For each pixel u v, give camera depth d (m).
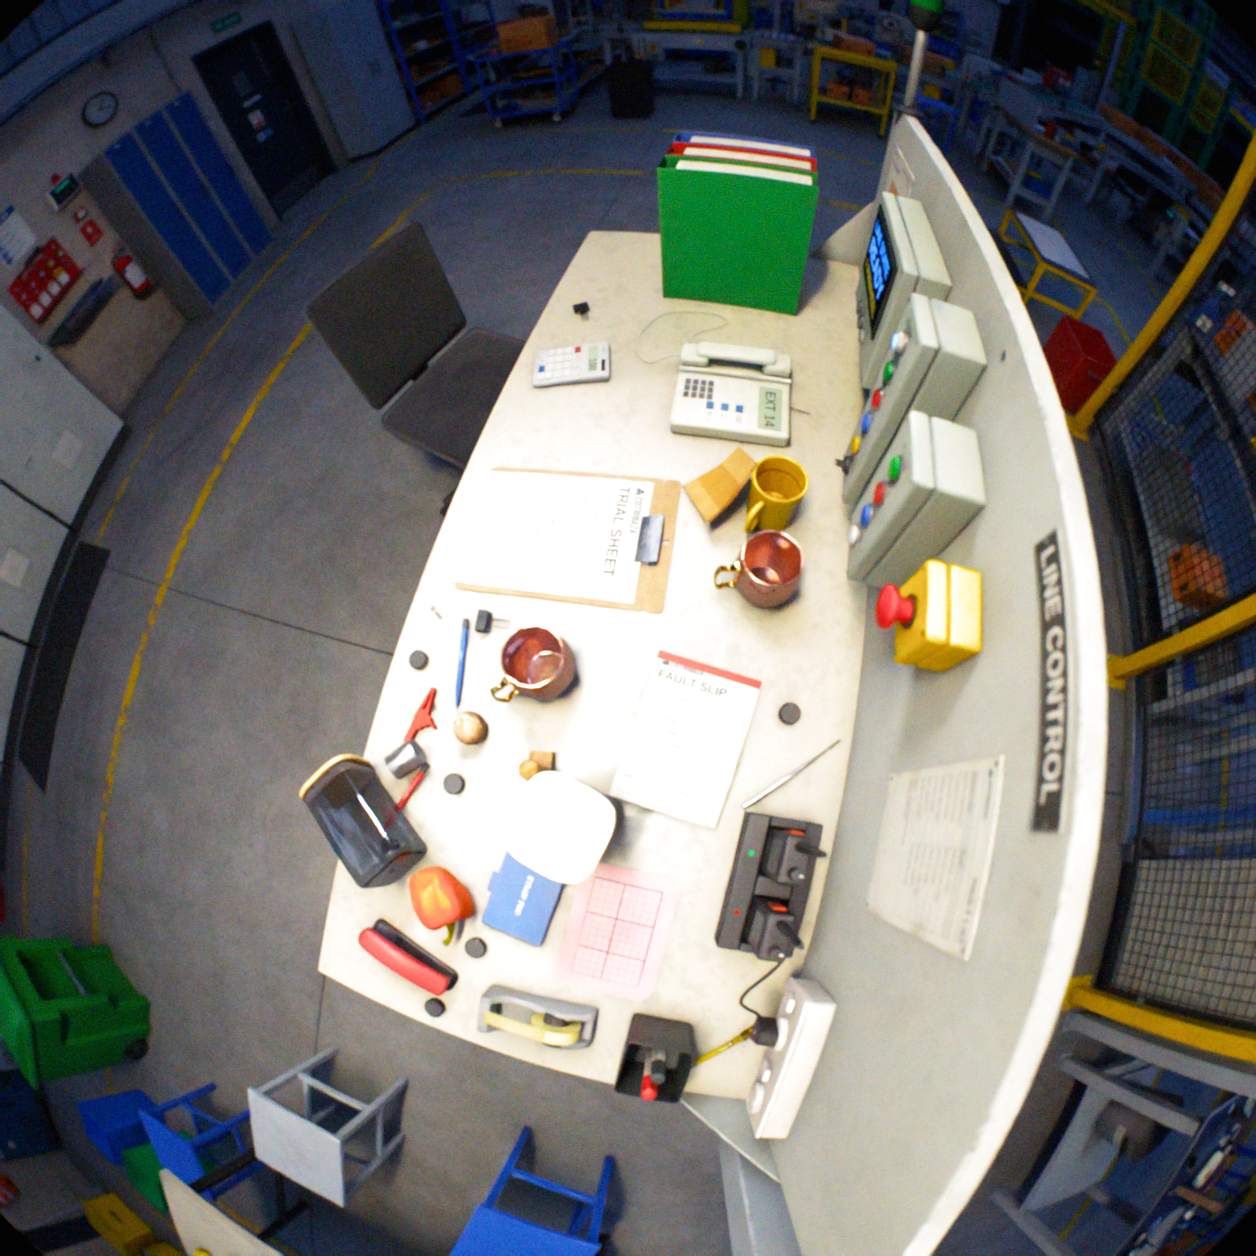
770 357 0.803
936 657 0.397
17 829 1.502
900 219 0.500
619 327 0.952
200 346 2.524
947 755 0.386
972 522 0.410
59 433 1.742
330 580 1.747
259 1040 1.198
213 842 1.458
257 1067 1.155
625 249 1.054
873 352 0.600
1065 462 0.274
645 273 1.013
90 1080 0.977
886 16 1.982
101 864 1.434
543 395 0.905
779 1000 0.564
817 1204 0.239
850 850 0.555
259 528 1.873
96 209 1.378
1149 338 1.081
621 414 0.873
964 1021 0.226
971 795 0.326
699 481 0.804
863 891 0.478
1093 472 1.644
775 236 0.762
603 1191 0.863
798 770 0.657
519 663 0.726
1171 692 1.122
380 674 1.612
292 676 1.639
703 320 0.943
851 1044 0.358
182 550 1.902
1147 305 2.087
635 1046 0.555
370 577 1.733
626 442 0.852
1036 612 0.291
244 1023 1.220
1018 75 3.120
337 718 1.576
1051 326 1.955
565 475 0.836
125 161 1.200
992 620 0.354
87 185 1.154
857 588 0.737
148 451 2.218
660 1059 0.462
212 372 2.362
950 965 0.273
